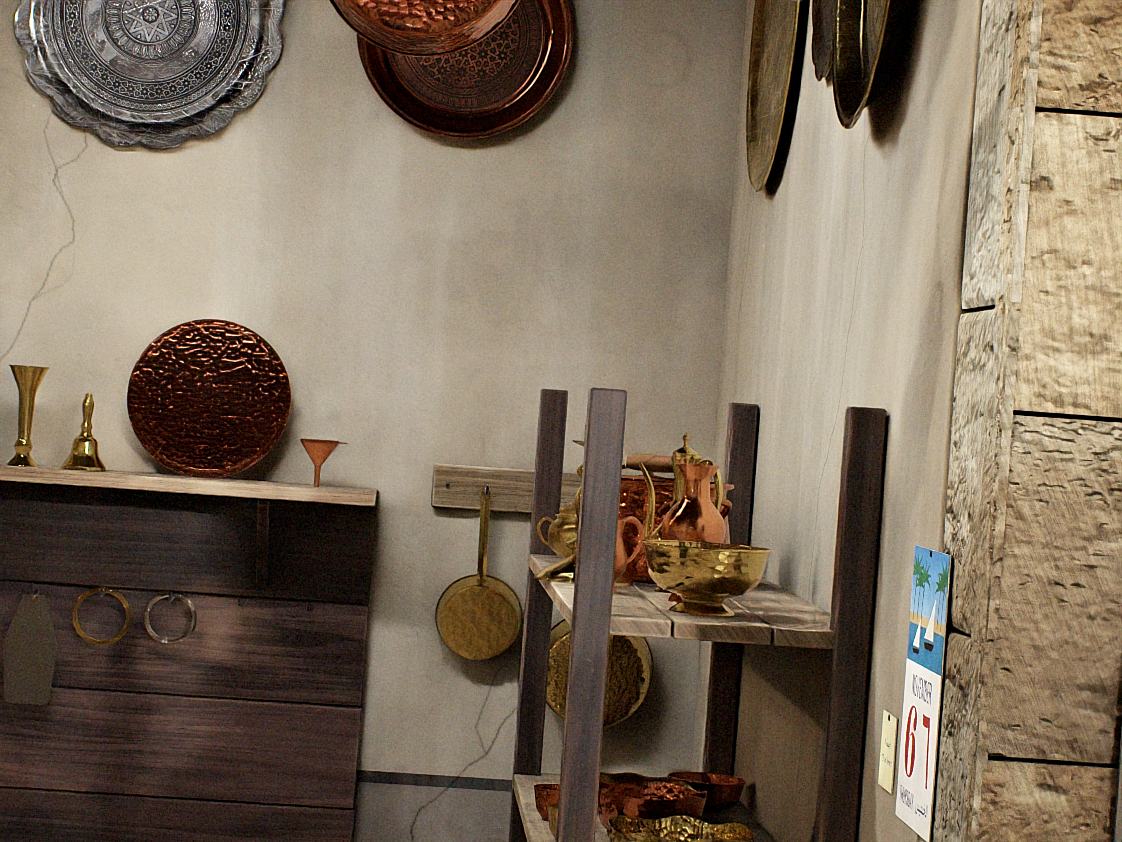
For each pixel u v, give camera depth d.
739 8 5.237
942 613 2.933
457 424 5.216
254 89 5.173
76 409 5.178
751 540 4.588
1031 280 2.750
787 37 4.522
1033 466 2.752
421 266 5.210
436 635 5.218
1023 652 2.752
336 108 5.199
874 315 3.522
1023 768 2.754
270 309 5.196
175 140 5.164
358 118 5.201
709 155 5.237
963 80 3.044
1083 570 2.754
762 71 4.830
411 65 5.198
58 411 5.176
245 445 5.141
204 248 5.188
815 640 3.355
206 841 5.176
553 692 5.158
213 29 5.178
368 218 5.204
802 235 4.239
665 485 4.015
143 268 5.182
